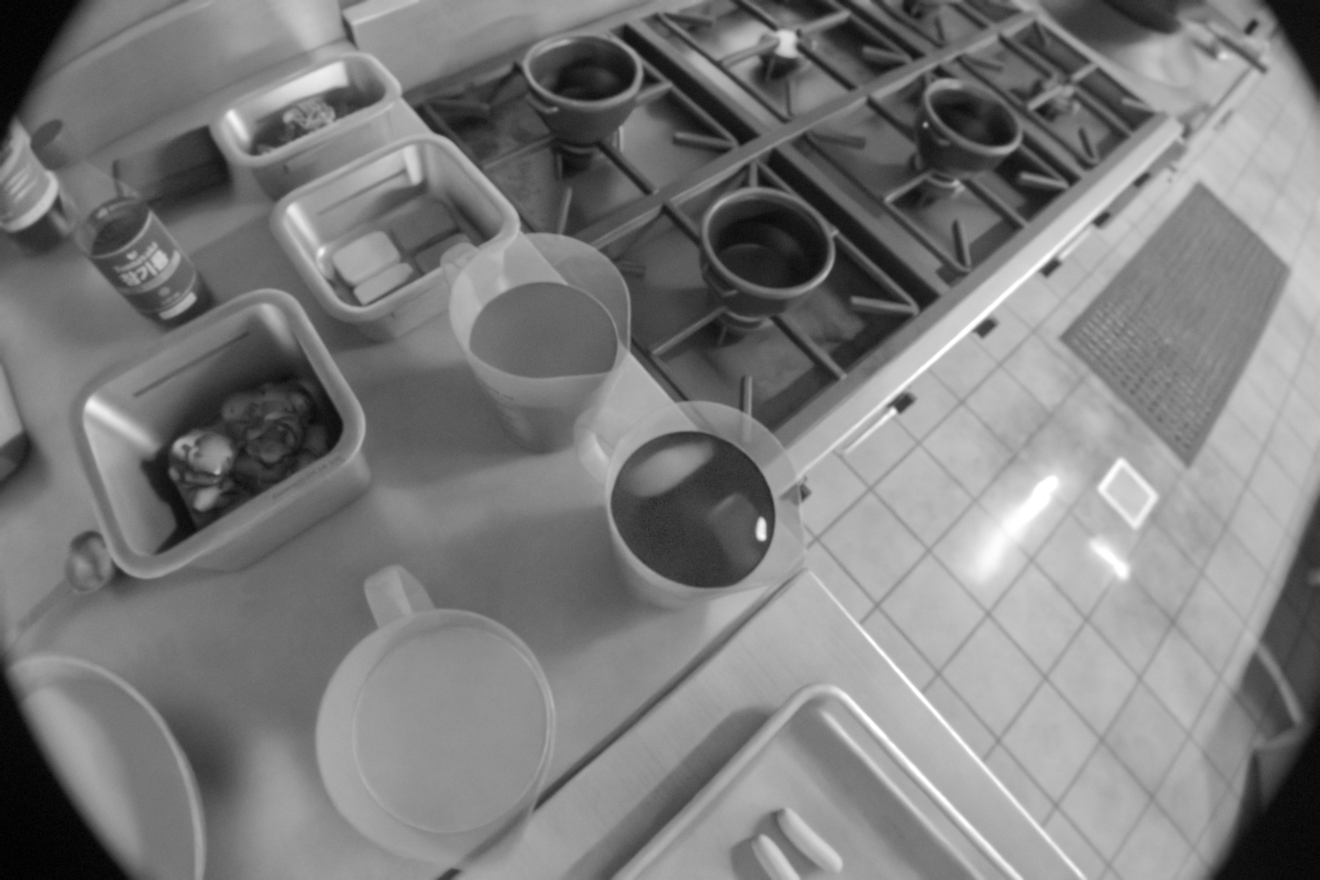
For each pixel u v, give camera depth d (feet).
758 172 2.648
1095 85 3.635
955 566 4.799
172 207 1.845
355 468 1.408
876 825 1.354
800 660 1.513
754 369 2.395
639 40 2.955
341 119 1.969
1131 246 6.788
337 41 2.275
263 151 1.854
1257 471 5.646
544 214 2.591
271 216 1.622
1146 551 5.079
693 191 2.513
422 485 1.577
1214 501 5.409
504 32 2.686
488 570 1.509
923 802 1.340
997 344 5.831
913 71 3.098
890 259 2.536
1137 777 4.223
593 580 1.532
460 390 1.705
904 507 4.963
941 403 5.447
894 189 2.660
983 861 1.284
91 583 1.327
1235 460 5.661
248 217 1.864
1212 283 6.720
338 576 1.452
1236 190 7.771
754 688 1.471
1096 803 4.114
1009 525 5.016
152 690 1.272
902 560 4.765
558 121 2.360
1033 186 2.889
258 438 1.369
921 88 3.293
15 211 1.519
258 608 1.392
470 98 2.704
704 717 1.428
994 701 4.373
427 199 1.958
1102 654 4.626
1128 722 4.407
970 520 4.989
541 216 2.584
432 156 1.842
